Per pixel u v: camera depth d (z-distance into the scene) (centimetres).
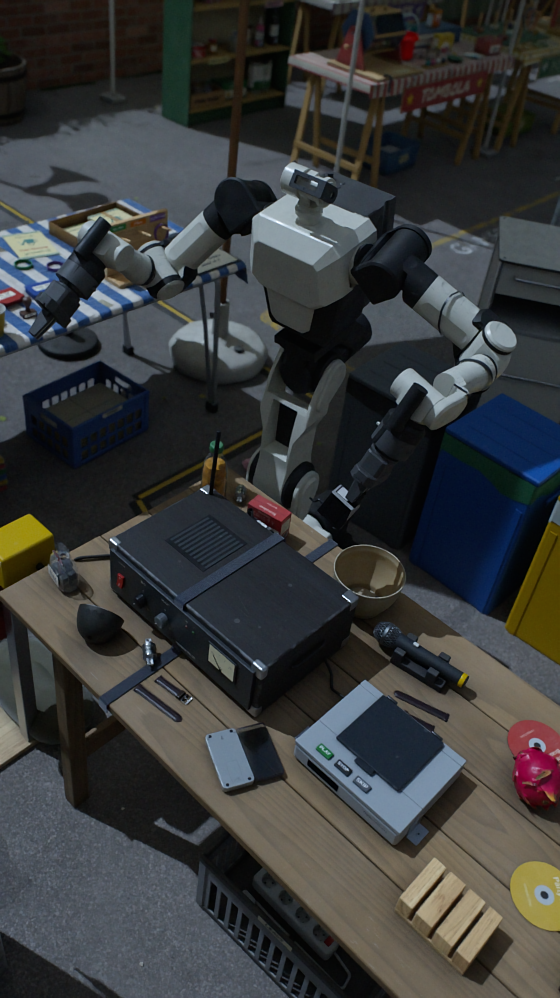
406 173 628.2
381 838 152.3
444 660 180.1
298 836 150.8
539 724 174.7
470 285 498.0
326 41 886.8
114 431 341.2
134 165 580.6
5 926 204.5
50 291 187.2
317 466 352.8
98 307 290.2
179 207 535.9
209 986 199.6
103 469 336.1
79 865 217.5
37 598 185.3
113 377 356.5
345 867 147.5
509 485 268.7
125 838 224.2
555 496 277.3
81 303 291.0
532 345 334.8
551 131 743.1
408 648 180.4
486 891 147.1
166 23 619.7
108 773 237.7
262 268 199.3
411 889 140.7
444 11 923.8
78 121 634.0
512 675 183.9
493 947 140.0
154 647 175.7
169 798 234.1
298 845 149.5
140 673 173.1
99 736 220.7
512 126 716.8
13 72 588.0
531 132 740.5
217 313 340.3
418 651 179.7
